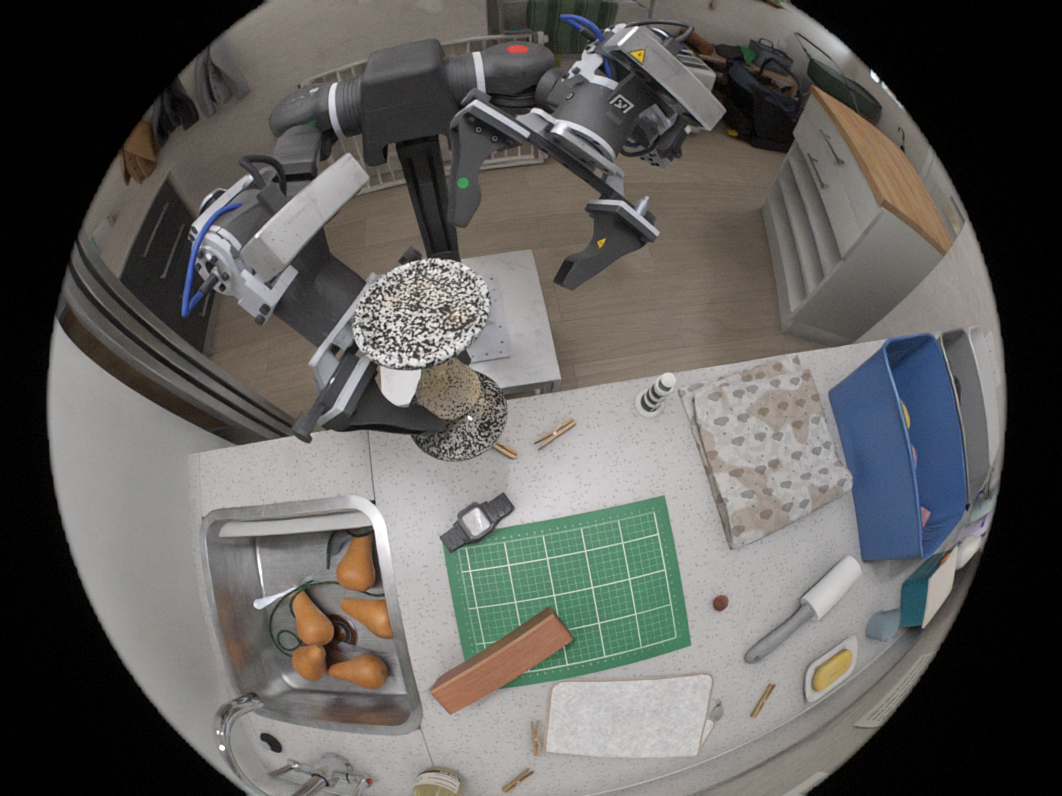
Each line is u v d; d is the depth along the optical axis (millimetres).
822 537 549
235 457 581
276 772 318
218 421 712
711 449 587
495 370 1099
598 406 613
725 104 2044
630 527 559
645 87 229
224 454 582
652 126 333
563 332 1658
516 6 1671
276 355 1626
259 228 220
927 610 382
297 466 580
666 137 379
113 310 345
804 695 461
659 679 490
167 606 404
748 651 492
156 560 419
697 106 220
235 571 599
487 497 573
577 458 590
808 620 507
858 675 449
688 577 539
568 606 527
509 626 518
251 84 1110
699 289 1733
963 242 486
